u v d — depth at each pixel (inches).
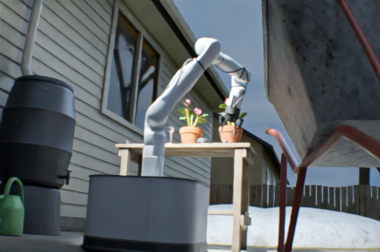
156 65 212.63
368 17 27.54
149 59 214.89
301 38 29.93
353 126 31.58
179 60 234.12
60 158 94.36
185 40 216.31
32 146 89.72
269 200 410.50
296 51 30.96
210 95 293.85
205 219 65.78
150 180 57.74
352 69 28.91
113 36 161.38
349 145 37.35
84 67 142.04
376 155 24.21
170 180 57.38
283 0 29.85
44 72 119.42
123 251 55.65
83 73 141.02
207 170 306.39
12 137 90.08
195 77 71.17
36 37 115.40
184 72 70.54
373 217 374.38
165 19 191.49
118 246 56.33
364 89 29.15
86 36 143.01
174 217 56.32
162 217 56.06
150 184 57.58
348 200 386.14
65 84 99.11
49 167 91.78
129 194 57.98
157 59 213.38
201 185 62.85
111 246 56.59
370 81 28.88
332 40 28.63
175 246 55.31
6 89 102.95
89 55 145.57
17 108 91.60
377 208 375.33
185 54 225.28
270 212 134.57
